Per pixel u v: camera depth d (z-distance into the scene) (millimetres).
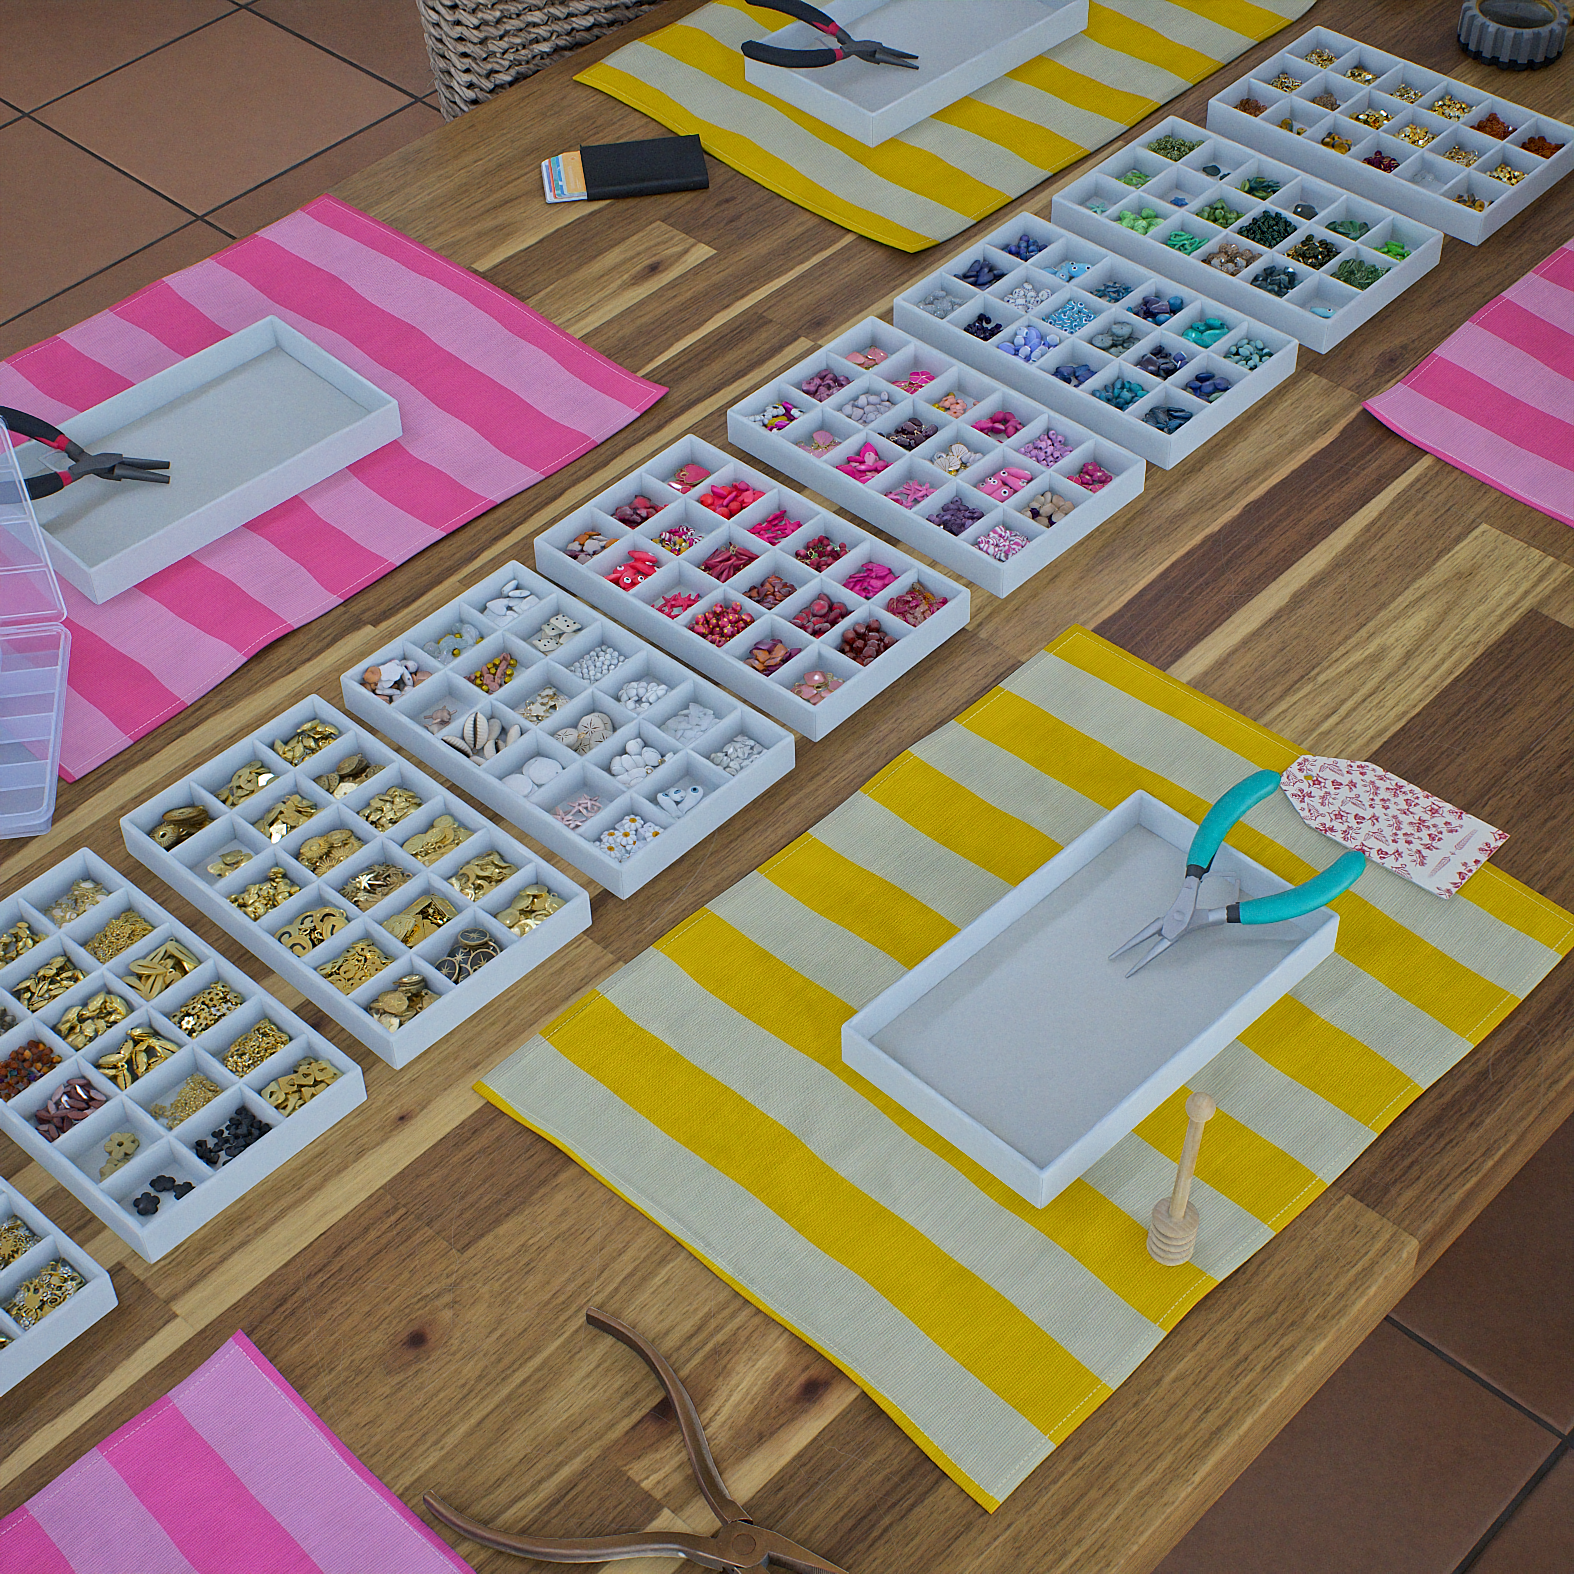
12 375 1680
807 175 1815
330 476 1607
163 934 1336
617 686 1461
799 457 1581
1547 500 1565
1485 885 1359
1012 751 1433
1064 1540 1117
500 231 1781
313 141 3246
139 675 1490
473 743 1435
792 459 1586
